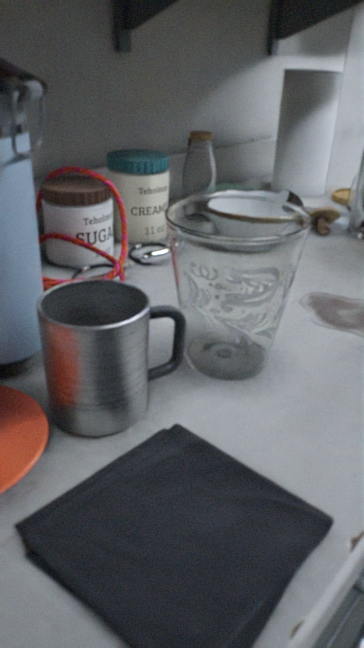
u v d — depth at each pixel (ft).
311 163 3.297
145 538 0.994
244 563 0.950
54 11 2.275
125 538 0.993
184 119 3.143
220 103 3.345
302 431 1.315
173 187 3.167
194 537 1.001
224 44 3.181
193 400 1.414
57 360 1.175
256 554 0.967
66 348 1.144
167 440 1.237
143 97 2.838
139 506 1.063
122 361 1.181
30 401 1.294
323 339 1.736
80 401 1.210
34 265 1.382
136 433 1.286
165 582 0.914
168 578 0.921
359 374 1.556
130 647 0.816
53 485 1.126
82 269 2.140
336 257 2.424
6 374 1.441
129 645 0.819
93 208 2.095
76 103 2.528
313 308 1.936
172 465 1.171
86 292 1.346
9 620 0.857
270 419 1.353
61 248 2.155
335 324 1.829
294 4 3.320
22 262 1.332
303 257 2.408
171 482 1.126
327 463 1.216
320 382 1.512
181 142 3.194
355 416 1.377
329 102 3.139
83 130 2.615
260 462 1.212
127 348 1.173
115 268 1.981
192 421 1.335
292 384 1.498
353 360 1.625
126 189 2.351
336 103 3.188
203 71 3.124
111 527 1.014
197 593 0.897
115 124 2.756
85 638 0.836
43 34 2.274
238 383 1.493
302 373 1.550
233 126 3.531
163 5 2.341
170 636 0.827
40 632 0.842
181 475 1.145
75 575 0.919
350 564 0.980
